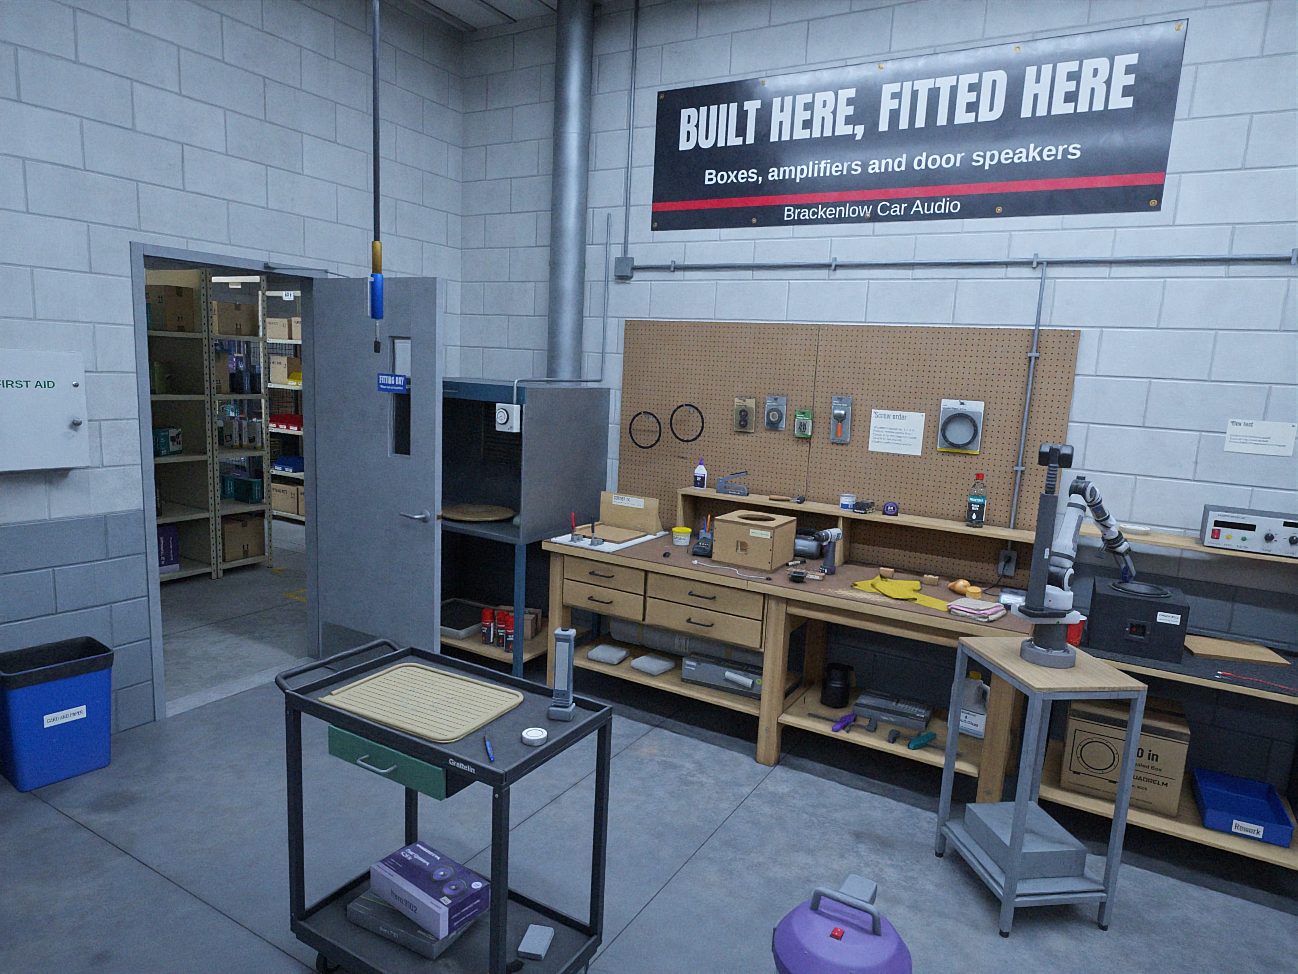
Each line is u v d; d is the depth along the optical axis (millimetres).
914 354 3784
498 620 4471
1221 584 3304
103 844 2860
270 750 3583
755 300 4172
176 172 3580
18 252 3134
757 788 3477
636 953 2468
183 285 5904
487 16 4677
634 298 4530
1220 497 3272
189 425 6069
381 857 2869
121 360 3481
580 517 4565
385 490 4120
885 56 3719
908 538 3896
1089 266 3409
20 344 3178
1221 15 3095
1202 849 3191
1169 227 3254
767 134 4035
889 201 3779
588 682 4525
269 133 3929
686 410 4420
